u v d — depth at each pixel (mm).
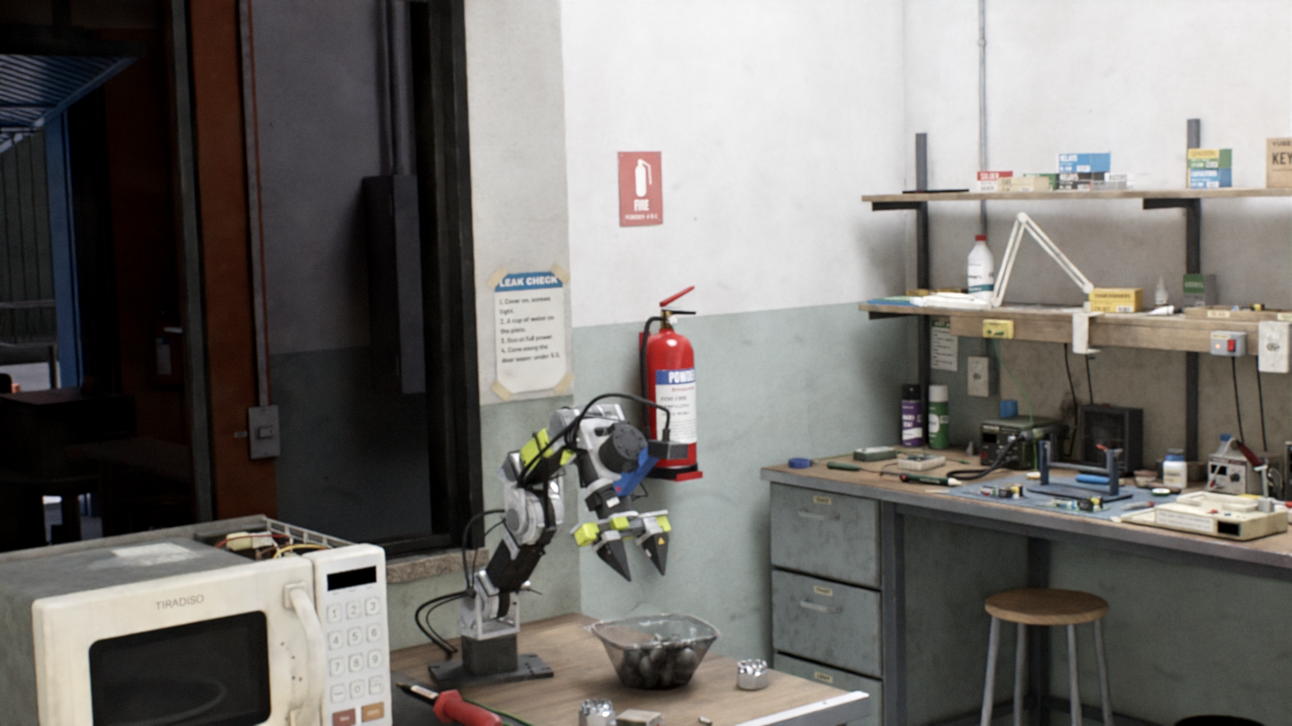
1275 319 4248
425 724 2599
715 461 5078
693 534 5044
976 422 5340
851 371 5392
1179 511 4019
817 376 5306
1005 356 5215
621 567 2499
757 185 5112
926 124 5395
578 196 4724
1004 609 4511
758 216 5121
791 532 5038
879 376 5468
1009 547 5098
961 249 5328
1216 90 4604
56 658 2086
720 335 5060
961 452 5257
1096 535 4178
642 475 2539
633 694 2735
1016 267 5170
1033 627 5157
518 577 2797
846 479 4848
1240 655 4692
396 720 2623
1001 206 5194
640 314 4877
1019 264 5160
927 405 5466
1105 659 4631
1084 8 4905
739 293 5095
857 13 5315
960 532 4965
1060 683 5173
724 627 5138
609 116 4770
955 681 4990
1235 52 4551
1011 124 5139
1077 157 4779
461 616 2858
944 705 4968
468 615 2839
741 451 5137
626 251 4834
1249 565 3909
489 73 3087
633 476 2527
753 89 5080
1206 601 4760
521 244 3150
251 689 2269
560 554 3245
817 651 4995
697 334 5007
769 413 5195
